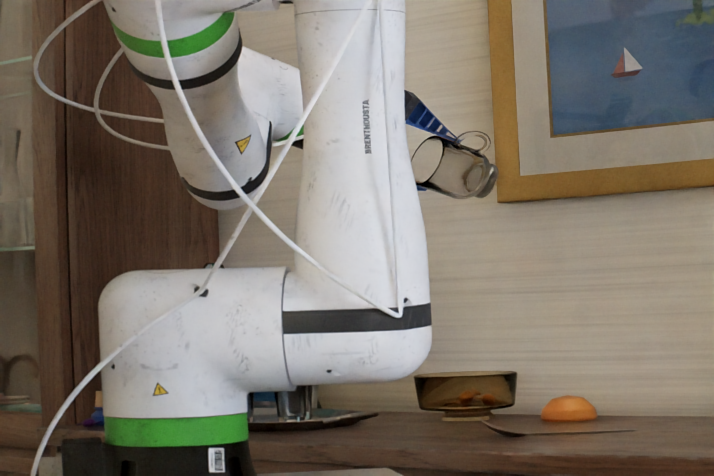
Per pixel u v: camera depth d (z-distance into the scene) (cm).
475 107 250.2
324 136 160.0
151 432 154.3
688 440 187.7
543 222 241.0
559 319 237.8
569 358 236.2
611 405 231.3
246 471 158.4
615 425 212.8
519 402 240.6
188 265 273.1
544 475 181.6
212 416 156.6
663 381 226.7
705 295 224.1
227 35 172.1
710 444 181.7
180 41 167.4
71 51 260.6
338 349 156.9
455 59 253.3
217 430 156.3
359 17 154.0
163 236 269.9
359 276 157.2
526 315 241.3
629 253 231.9
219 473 155.3
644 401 228.2
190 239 274.2
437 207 252.8
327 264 157.7
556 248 239.2
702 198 225.8
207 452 155.2
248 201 144.5
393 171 157.2
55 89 257.4
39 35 261.0
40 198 257.2
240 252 277.1
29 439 254.7
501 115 243.7
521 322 241.7
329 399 262.5
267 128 201.2
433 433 210.6
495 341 244.1
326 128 160.0
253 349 155.9
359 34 160.0
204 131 185.2
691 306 225.3
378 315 157.2
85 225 258.1
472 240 248.3
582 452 179.2
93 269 258.1
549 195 237.4
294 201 270.6
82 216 257.9
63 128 257.6
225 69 175.7
